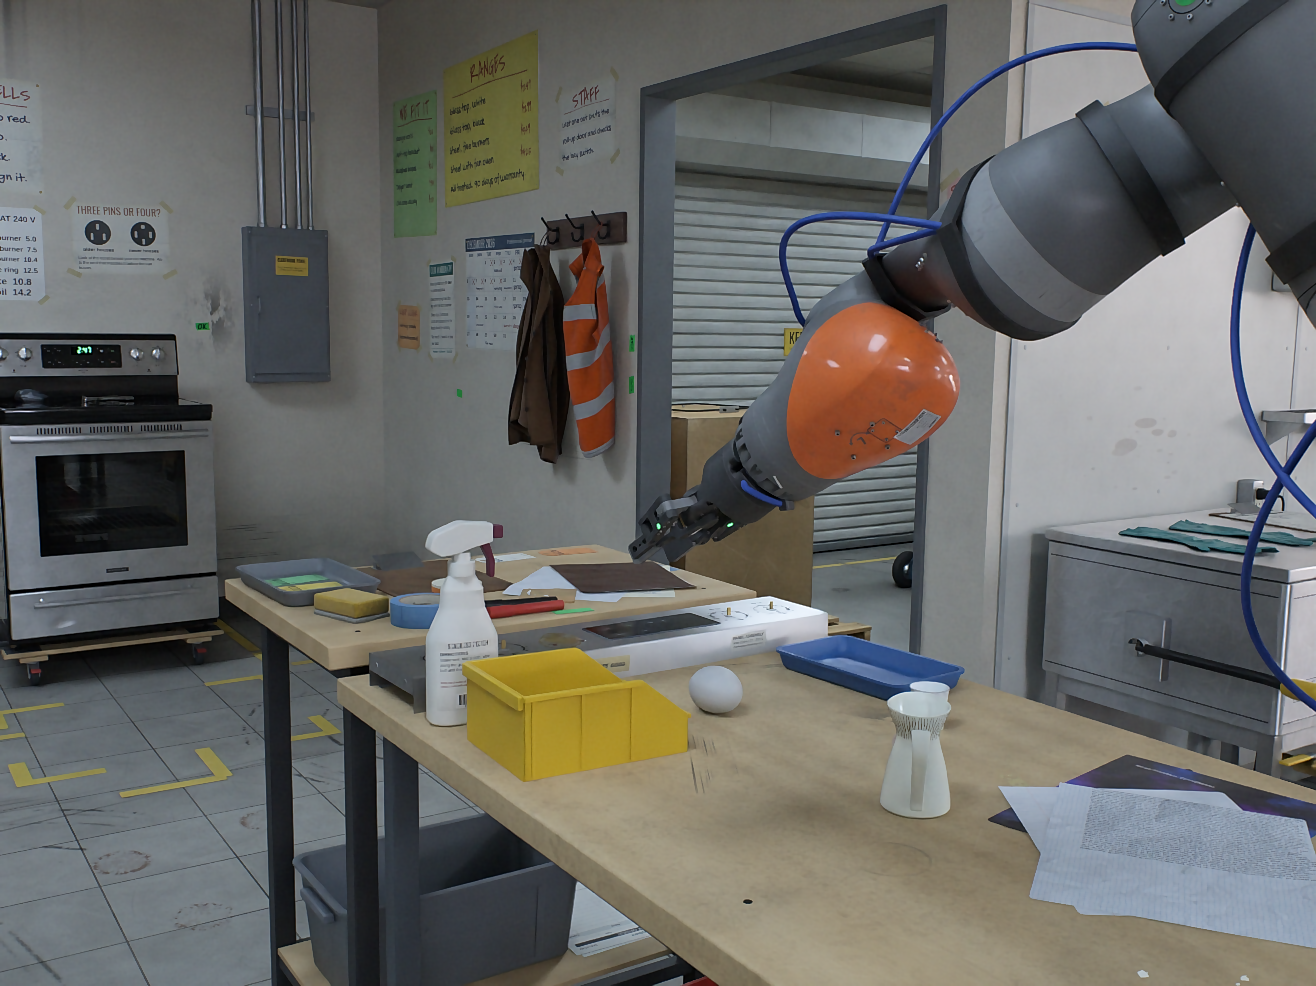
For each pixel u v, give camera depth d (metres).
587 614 2.114
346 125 5.972
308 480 6.074
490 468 5.271
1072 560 2.980
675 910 1.128
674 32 3.973
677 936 1.120
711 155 6.688
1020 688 3.158
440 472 5.704
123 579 4.869
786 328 7.495
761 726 1.653
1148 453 3.331
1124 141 0.888
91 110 5.366
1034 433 3.074
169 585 4.966
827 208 7.571
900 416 1.024
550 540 4.869
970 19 2.969
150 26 5.454
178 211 5.606
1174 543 2.841
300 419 6.017
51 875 3.152
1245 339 3.511
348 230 6.037
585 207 4.495
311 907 2.212
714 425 4.780
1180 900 1.159
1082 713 3.307
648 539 1.197
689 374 7.173
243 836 3.408
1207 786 1.455
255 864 3.233
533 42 4.727
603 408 4.336
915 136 7.373
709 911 1.127
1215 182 0.890
